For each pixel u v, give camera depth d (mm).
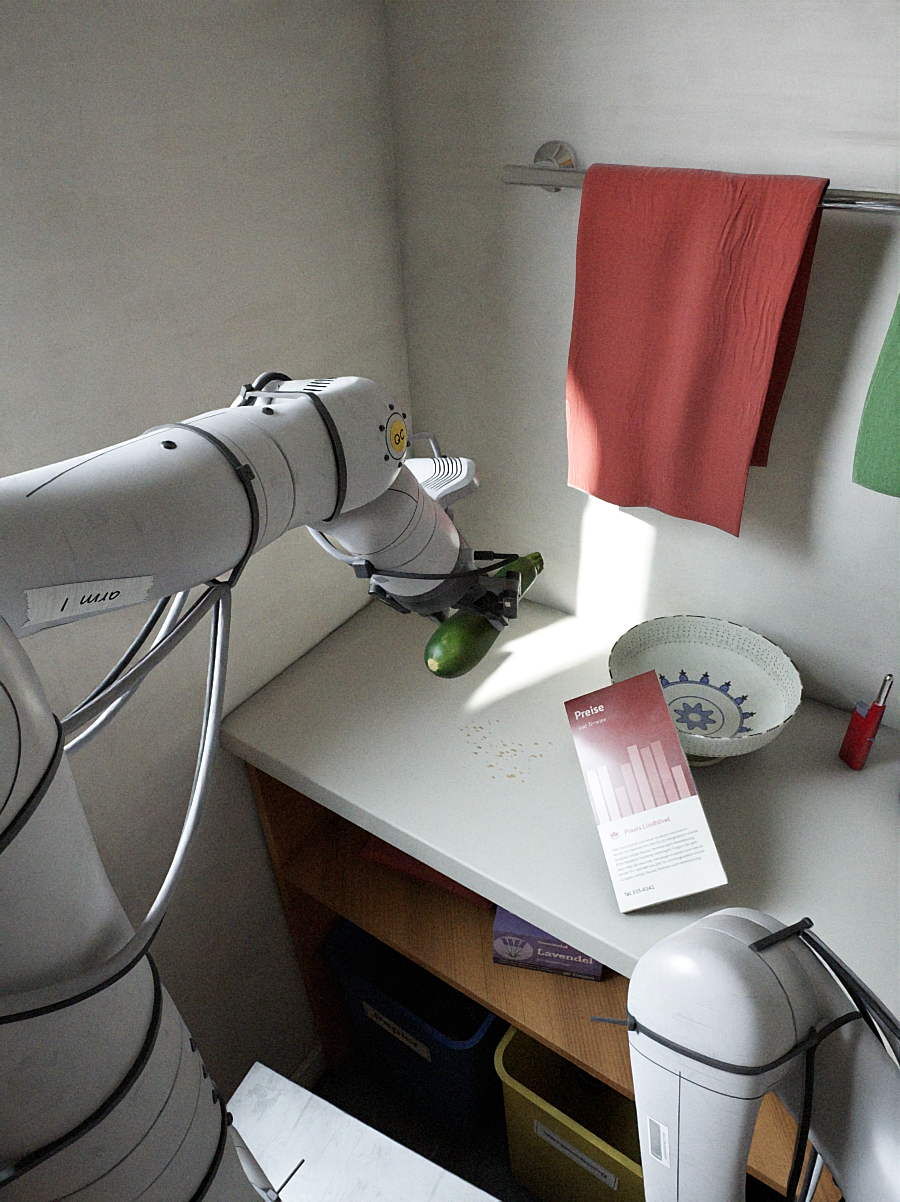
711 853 706
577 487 902
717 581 948
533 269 882
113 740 831
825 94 654
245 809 1053
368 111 854
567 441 969
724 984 415
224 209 744
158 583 327
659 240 711
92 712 295
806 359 768
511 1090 1101
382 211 920
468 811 830
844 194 618
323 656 1044
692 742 780
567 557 1060
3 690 203
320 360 912
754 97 683
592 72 746
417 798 847
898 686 883
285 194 797
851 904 728
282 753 905
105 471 308
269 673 1009
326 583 1049
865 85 636
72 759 794
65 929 239
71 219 629
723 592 951
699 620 926
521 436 1004
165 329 732
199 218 725
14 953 220
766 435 770
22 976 225
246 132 737
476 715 946
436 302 976
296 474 386
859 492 802
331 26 778
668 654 933
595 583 1055
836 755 877
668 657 932
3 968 218
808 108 665
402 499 522
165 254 708
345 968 1217
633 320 761
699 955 429
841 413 774
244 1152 473
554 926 742
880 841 783
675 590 989
